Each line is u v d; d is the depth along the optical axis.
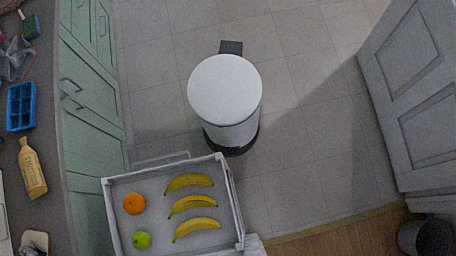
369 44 1.731
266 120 1.884
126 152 1.692
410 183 1.590
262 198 1.782
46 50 1.030
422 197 1.532
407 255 1.669
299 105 1.900
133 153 1.861
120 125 1.691
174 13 2.073
